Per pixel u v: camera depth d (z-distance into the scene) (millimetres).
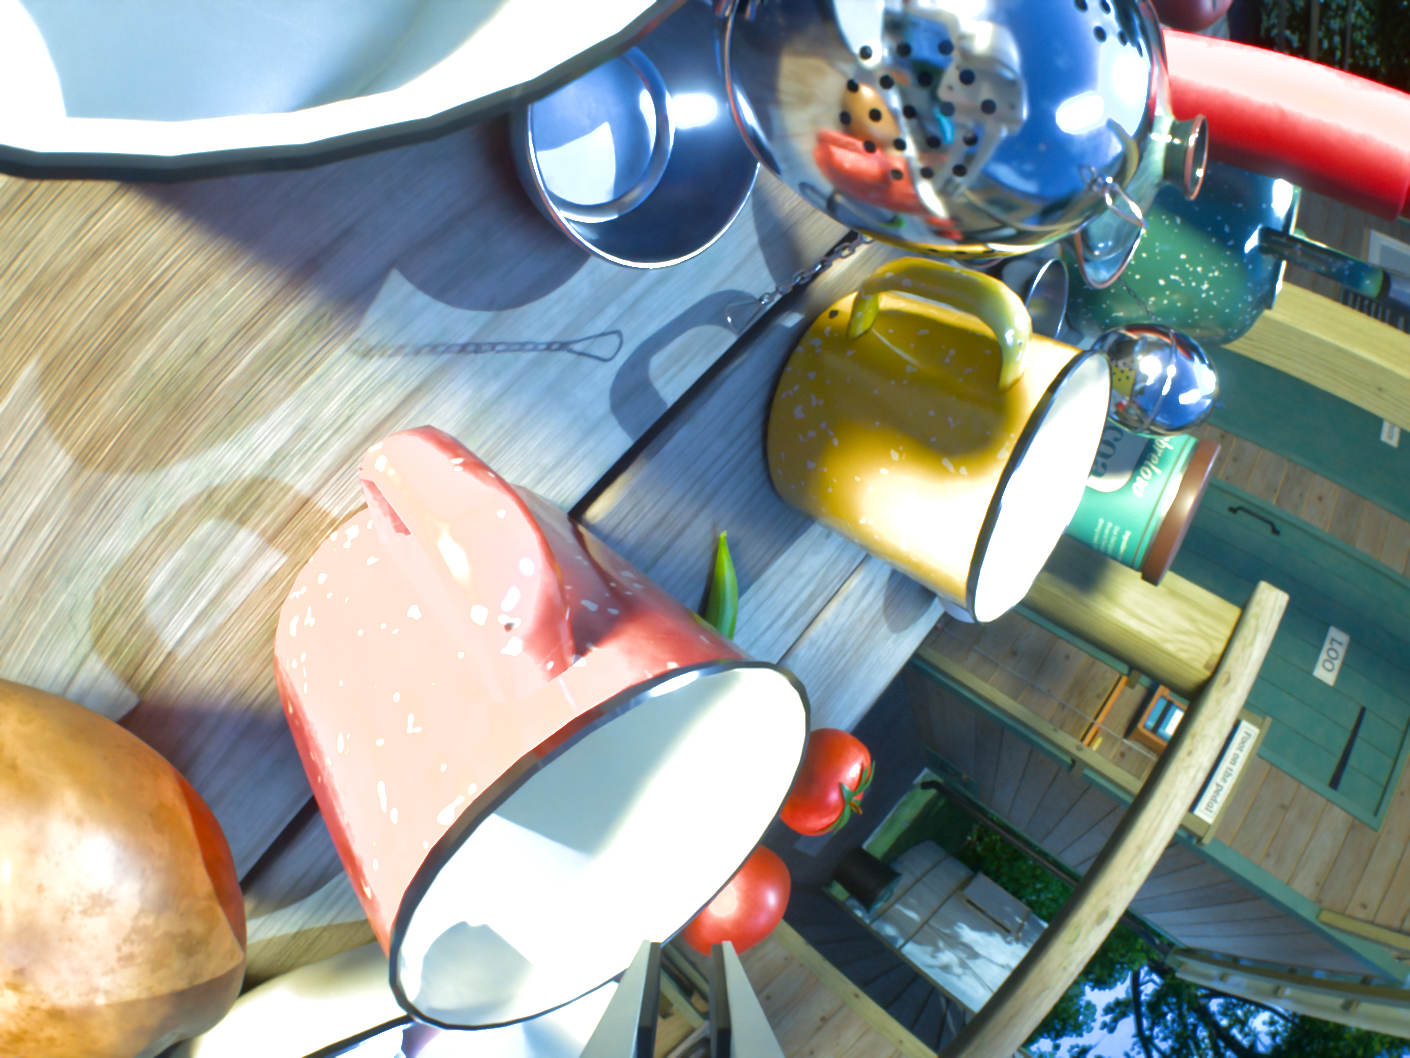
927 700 2843
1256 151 174
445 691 86
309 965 145
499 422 140
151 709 108
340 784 89
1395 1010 1044
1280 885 1456
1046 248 291
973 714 2468
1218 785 1538
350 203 98
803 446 190
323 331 106
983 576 208
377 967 143
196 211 81
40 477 79
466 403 133
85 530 88
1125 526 307
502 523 74
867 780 322
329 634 103
